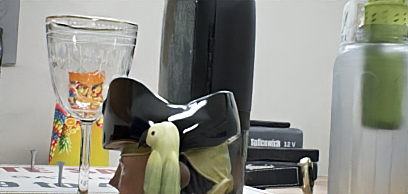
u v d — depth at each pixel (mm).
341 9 1246
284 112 1196
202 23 571
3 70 1008
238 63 578
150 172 385
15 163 1013
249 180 791
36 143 1025
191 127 409
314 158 1012
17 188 625
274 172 773
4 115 1008
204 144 413
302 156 1004
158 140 392
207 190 430
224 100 434
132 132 416
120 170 452
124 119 423
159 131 392
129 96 426
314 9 1223
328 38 1234
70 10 1048
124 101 428
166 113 410
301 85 1210
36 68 1027
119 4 1079
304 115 1212
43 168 835
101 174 799
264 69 1181
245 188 735
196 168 422
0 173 749
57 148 920
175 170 386
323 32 1230
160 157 389
